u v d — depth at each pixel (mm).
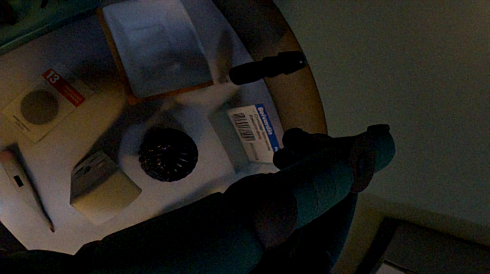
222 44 234
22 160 223
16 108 219
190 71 190
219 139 238
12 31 213
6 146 221
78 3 216
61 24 205
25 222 225
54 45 220
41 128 222
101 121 227
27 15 213
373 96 58
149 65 199
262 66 150
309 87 166
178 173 188
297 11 112
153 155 192
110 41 189
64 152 225
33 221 226
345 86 96
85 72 224
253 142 214
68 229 229
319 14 86
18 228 225
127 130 229
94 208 127
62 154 225
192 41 173
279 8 133
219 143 238
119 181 129
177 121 233
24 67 219
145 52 198
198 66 178
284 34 162
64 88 222
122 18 189
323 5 74
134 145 230
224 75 222
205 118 235
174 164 232
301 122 205
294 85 191
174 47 196
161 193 235
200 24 231
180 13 169
